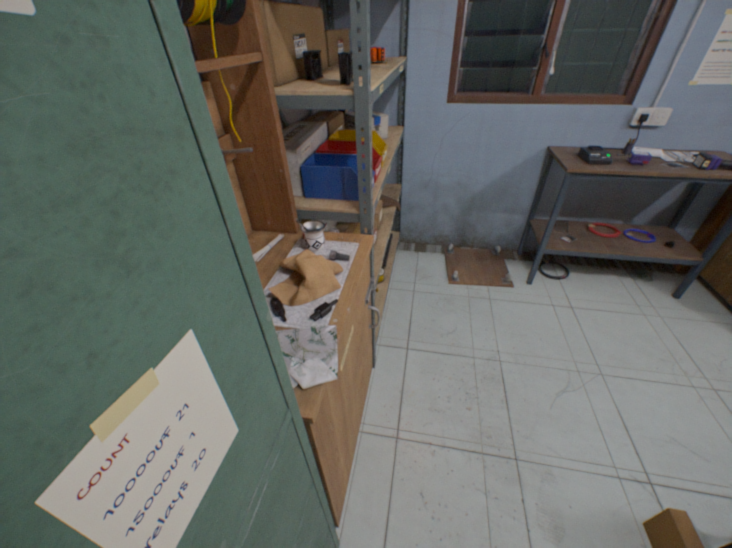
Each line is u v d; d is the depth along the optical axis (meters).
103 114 0.178
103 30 0.174
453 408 1.507
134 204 0.202
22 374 0.153
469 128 2.054
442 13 1.734
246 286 0.347
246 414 0.369
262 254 1.081
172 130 0.226
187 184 0.245
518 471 1.289
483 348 1.781
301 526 0.625
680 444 1.356
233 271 0.316
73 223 0.168
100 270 0.185
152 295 0.223
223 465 0.332
